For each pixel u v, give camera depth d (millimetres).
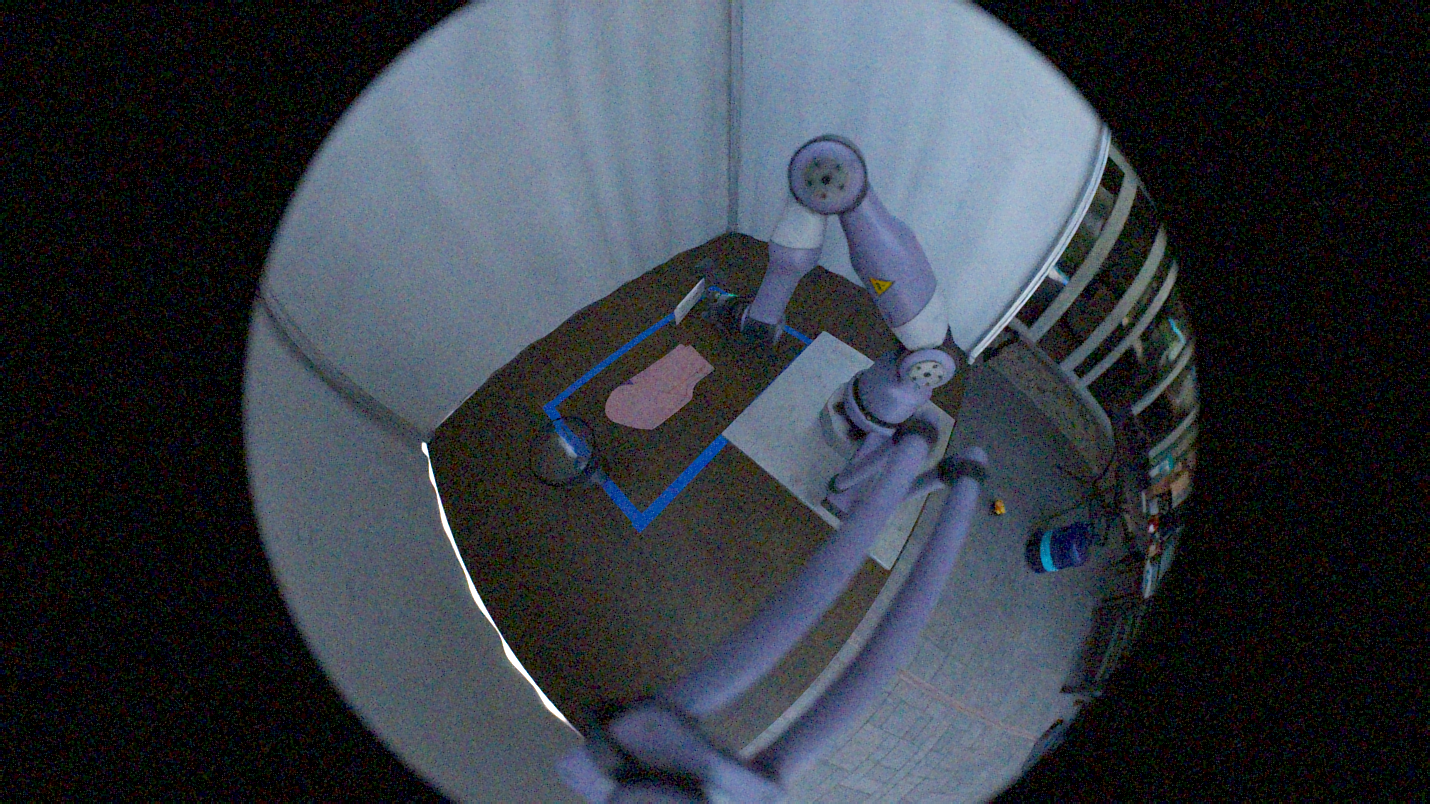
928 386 269
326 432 158
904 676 772
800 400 485
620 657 288
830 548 98
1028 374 1628
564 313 622
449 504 386
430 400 436
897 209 484
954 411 485
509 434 468
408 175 171
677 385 511
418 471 381
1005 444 1313
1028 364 1692
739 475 430
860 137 407
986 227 355
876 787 392
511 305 497
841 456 428
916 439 133
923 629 858
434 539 311
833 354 543
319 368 163
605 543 373
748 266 740
